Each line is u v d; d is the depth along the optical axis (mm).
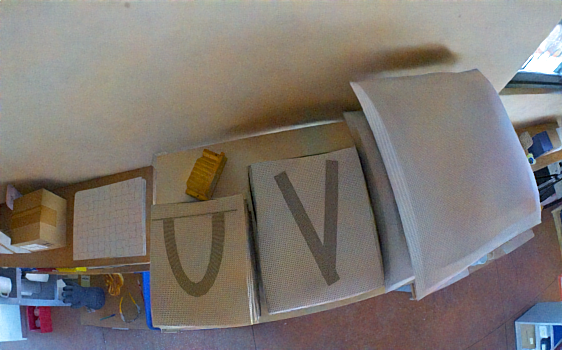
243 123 611
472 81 419
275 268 436
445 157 360
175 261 409
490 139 366
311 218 465
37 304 834
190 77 436
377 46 449
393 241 457
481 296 2002
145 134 554
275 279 429
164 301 386
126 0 263
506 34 417
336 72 505
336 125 639
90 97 394
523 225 343
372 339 1935
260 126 639
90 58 320
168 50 367
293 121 648
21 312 1735
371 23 396
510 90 694
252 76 473
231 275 405
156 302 384
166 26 326
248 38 389
